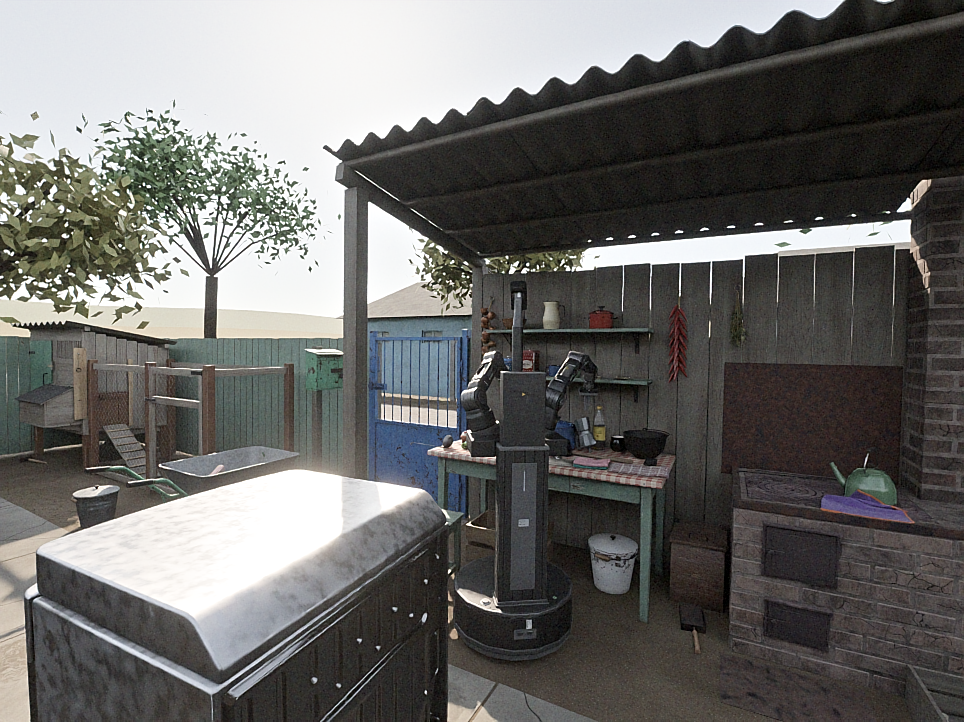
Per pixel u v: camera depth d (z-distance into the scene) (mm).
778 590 1998
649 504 2293
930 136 1729
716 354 2731
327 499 1260
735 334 2621
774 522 2001
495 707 1746
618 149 2082
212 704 667
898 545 1795
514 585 2020
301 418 4694
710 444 2755
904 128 1750
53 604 878
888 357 2343
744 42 1413
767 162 2073
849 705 1750
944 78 1465
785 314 2559
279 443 4868
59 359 5067
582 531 3146
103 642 784
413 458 3968
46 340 5239
